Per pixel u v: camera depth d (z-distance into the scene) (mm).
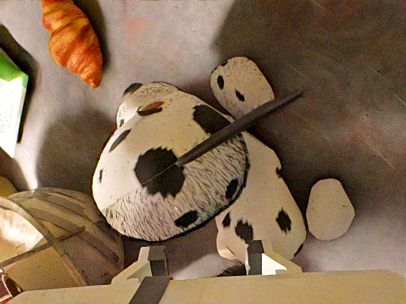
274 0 234
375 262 355
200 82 331
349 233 353
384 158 277
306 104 287
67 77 419
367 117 261
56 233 449
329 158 312
